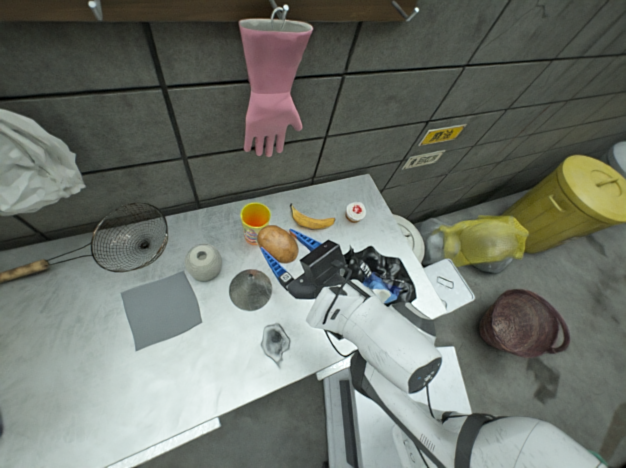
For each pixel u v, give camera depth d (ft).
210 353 2.332
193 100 1.966
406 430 1.419
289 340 2.494
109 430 1.992
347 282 1.536
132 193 2.501
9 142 1.516
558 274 6.839
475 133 3.940
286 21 1.614
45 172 1.714
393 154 3.599
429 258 5.880
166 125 2.054
